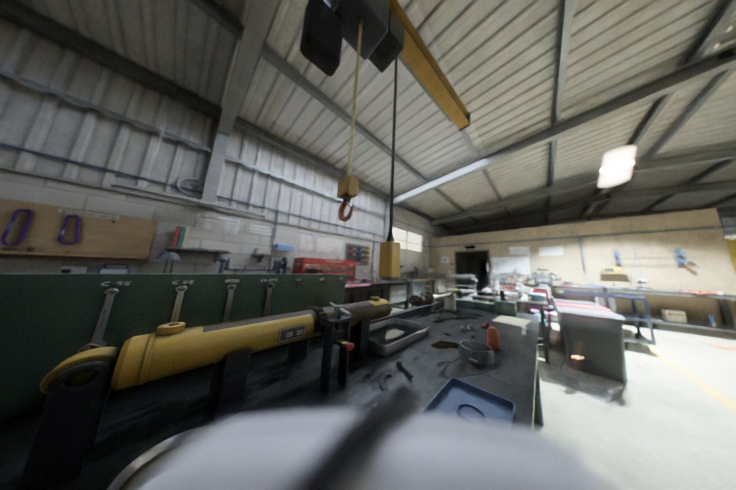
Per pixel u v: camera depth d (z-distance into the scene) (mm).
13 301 326
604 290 3692
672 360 1971
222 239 2304
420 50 1014
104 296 394
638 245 3559
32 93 1488
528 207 6298
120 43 1656
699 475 828
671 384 1527
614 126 2972
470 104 2432
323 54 618
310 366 517
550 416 1148
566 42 1742
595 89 2348
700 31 1809
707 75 1938
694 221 3204
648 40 1874
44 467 221
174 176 2026
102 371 255
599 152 3586
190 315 487
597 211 6852
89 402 246
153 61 1796
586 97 2449
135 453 268
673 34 1835
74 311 367
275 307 642
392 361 558
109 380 268
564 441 978
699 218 3177
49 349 346
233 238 2387
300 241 3052
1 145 1371
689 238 3210
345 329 467
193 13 1516
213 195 2179
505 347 687
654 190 4663
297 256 2999
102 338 376
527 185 4742
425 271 6267
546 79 2187
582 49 1917
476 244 5539
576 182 4321
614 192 5100
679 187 4428
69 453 233
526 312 2541
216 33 1638
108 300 386
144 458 249
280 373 479
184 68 1880
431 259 6457
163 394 391
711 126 2890
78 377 259
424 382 458
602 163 3978
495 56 1919
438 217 6735
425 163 3622
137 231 1806
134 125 1863
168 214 1982
